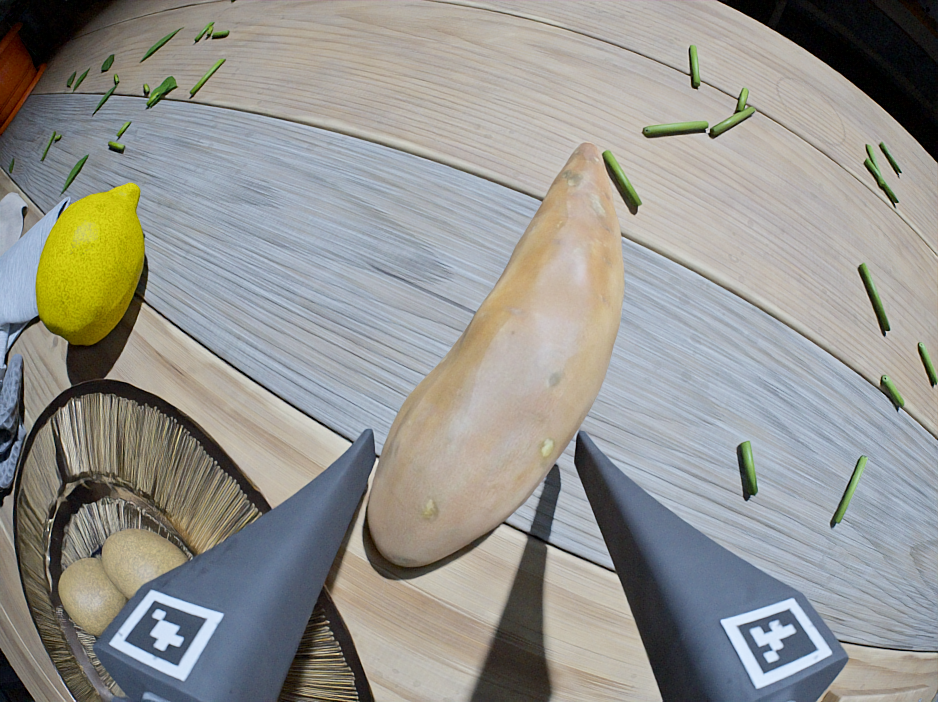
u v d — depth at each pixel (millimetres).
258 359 206
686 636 61
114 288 185
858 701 109
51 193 270
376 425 194
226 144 242
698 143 212
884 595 141
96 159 266
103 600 150
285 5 279
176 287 221
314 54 254
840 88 218
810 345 182
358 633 173
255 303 212
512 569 175
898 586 140
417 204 216
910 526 148
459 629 171
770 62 225
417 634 172
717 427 180
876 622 137
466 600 174
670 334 191
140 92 280
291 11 274
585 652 163
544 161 215
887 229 190
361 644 172
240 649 56
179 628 54
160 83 277
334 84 243
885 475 160
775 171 204
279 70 254
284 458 194
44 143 304
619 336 193
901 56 1018
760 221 199
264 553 82
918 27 551
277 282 214
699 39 232
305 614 84
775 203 200
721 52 228
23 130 341
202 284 219
